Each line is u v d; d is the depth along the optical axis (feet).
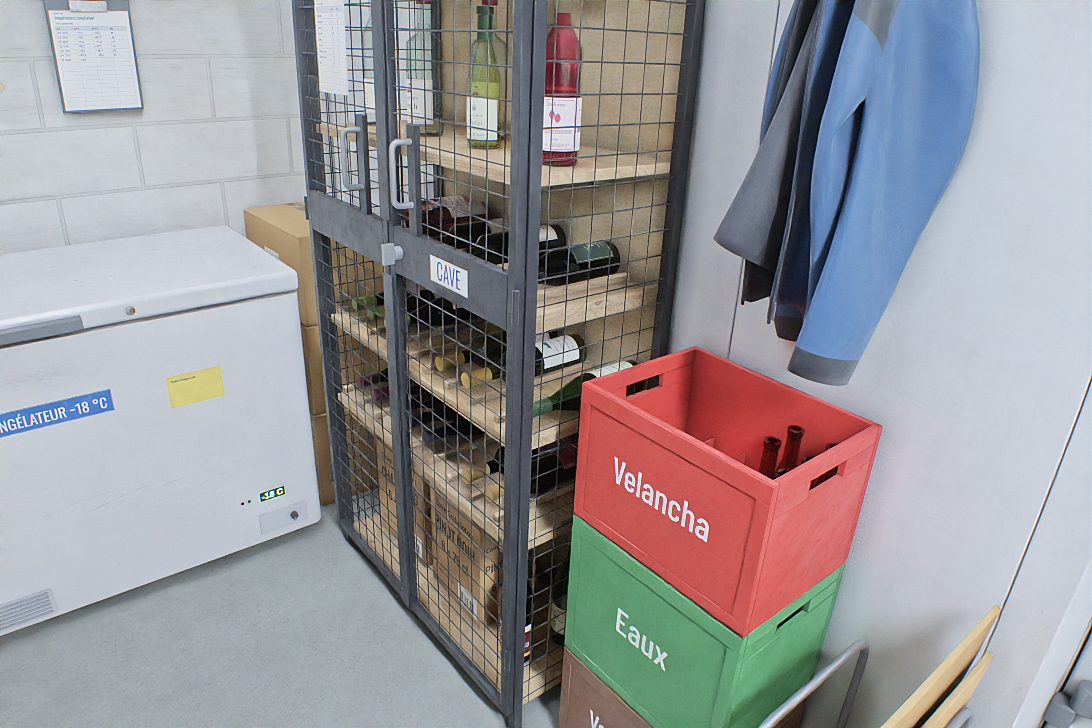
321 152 5.625
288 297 6.443
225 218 8.121
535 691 5.537
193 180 7.760
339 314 6.435
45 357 5.360
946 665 3.100
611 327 5.299
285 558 7.136
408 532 5.918
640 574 4.132
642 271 4.919
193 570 6.906
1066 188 2.922
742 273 4.357
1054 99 2.879
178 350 5.987
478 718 5.515
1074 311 3.003
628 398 4.439
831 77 3.190
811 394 4.165
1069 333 3.038
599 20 4.691
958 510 3.614
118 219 7.423
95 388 5.667
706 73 4.222
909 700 2.922
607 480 4.188
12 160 6.654
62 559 5.942
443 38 6.142
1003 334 3.259
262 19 7.624
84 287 5.809
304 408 6.932
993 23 2.988
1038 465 3.258
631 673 4.437
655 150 4.579
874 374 3.823
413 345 5.848
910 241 3.399
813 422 4.093
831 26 3.069
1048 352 3.122
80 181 7.082
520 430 4.331
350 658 6.008
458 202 6.204
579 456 4.340
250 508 6.924
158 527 6.396
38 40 6.455
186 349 6.026
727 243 3.515
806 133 3.225
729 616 3.634
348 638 6.212
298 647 6.090
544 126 4.028
